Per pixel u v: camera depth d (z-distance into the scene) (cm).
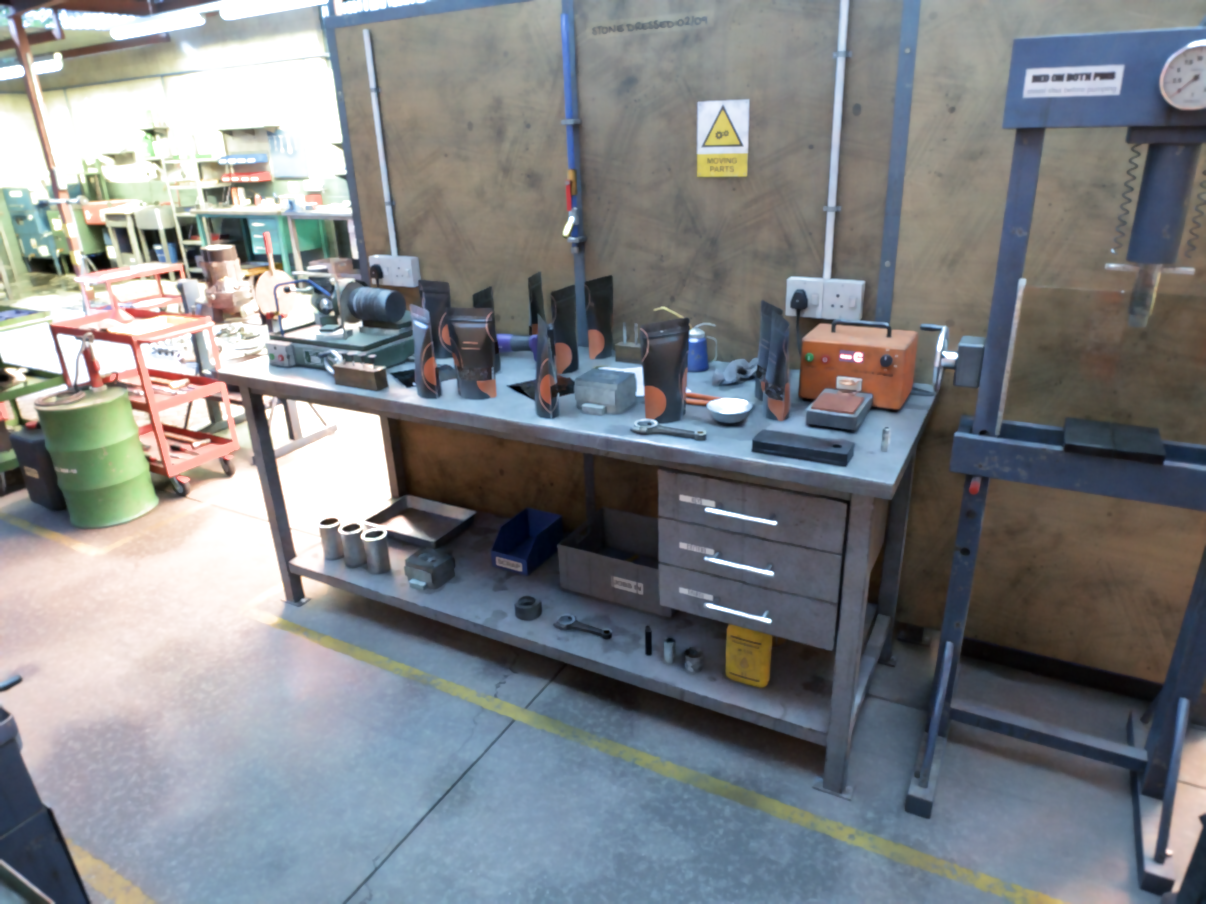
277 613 284.3
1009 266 161.0
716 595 194.6
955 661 197.8
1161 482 158.8
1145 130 142.2
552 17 231.6
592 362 247.9
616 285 253.0
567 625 237.9
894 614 240.8
